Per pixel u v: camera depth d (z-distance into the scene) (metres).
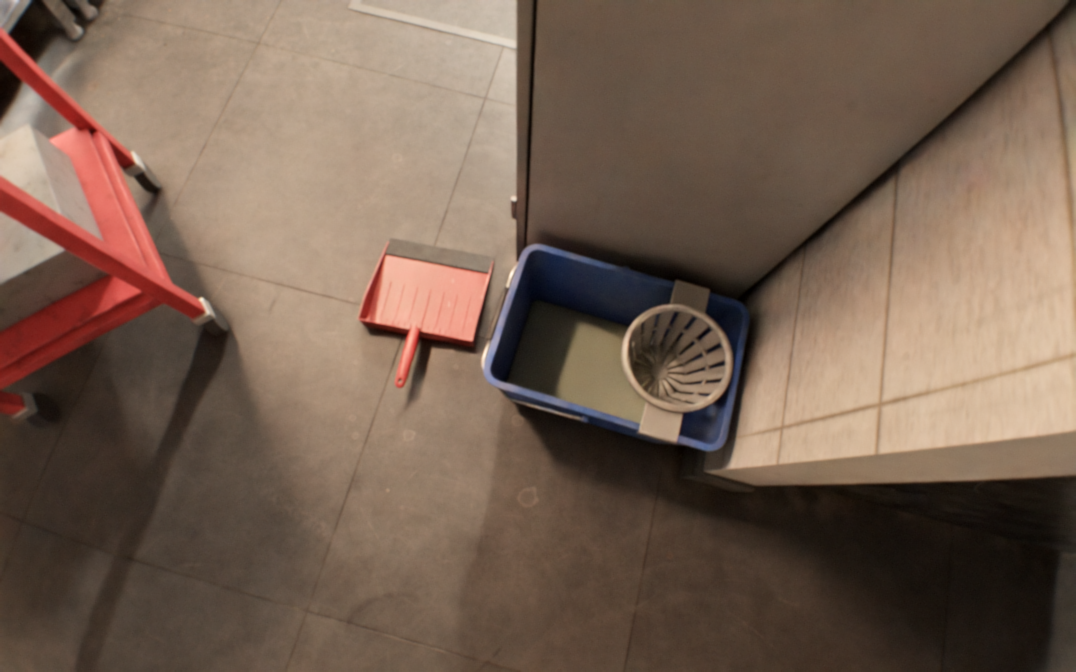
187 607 0.975
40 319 0.891
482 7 1.385
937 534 1.061
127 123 1.253
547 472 1.066
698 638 0.993
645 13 0.486
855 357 0.586
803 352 0.710
